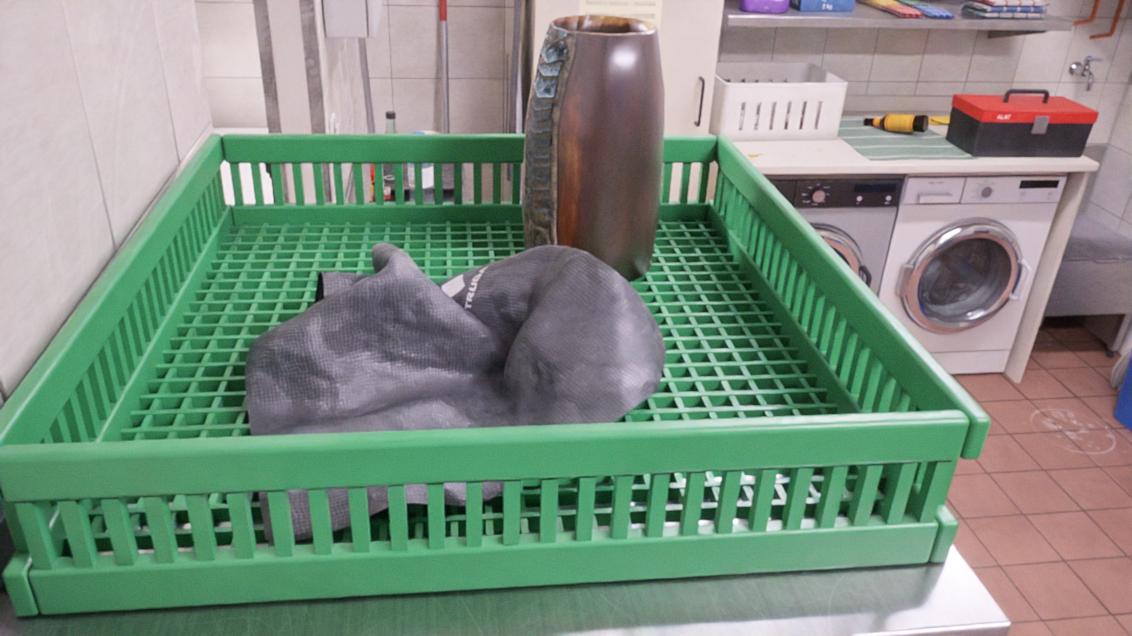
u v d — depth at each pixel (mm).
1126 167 3654
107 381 560
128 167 704
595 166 723
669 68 2891
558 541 471
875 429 457
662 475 458
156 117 781
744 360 692
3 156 499
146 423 578
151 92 769
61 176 577
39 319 538
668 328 716
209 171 792
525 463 441
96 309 534
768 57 3384
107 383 561
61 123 579
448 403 598
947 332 3344
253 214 869
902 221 3139
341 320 592
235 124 3234
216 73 3142
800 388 656
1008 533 2711
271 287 765
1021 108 2993
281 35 1886
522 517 511
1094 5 3350
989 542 2673
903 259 3214
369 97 2997
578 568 479
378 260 634
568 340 583
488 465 439
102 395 544
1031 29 3089
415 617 461
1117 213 3709
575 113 709
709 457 453
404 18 3141
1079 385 3489
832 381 633
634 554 479
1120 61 3586
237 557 450
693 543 480
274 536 447
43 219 548
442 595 475
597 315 589
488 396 613
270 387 584
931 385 502
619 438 441
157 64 788
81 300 608
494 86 3296
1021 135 3007
